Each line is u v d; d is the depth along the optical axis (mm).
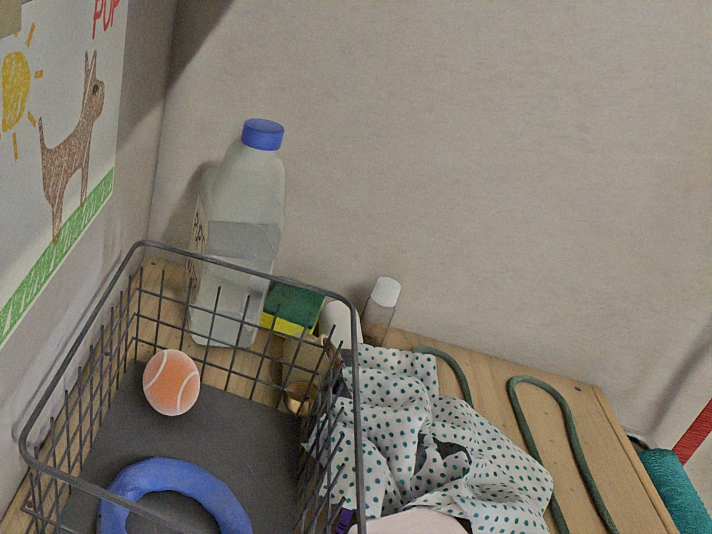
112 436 610
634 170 634
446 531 466
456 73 660
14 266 424
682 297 666
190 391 606
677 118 601
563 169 659
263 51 730
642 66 594
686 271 654
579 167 652
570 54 613
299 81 729
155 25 663
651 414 733
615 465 635
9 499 542
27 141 396
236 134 789
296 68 724
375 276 797
